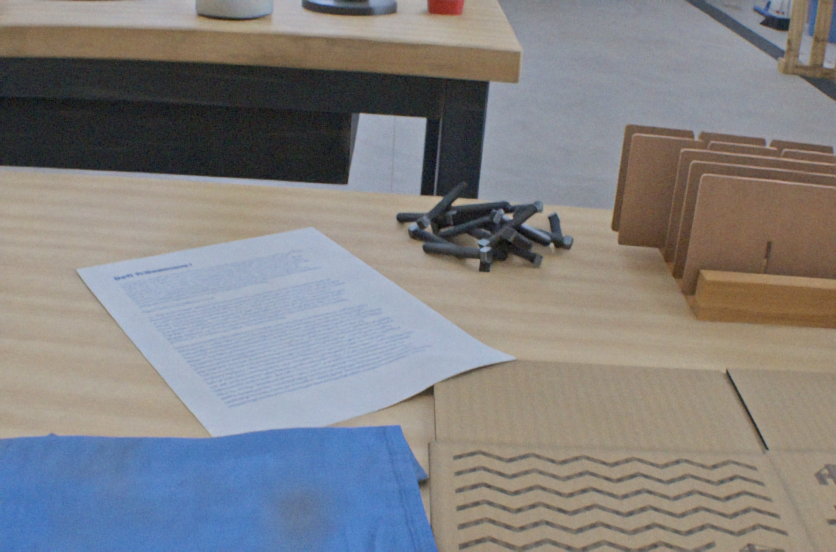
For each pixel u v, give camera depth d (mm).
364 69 1098
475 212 879
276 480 547
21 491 501
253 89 1152
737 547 511
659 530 523
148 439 562
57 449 537
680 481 566
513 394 643
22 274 762
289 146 1219
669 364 710
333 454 574
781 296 771
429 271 826
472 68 1098
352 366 674
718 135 873
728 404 649
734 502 549
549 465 573
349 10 1189
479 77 1103
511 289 806
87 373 638
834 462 590
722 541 516
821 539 519
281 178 1236
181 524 506
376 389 649
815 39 5741
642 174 853
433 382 649
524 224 890
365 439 588
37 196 915
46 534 485
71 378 630
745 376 686
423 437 604
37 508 495
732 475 573
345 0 1219
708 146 844
